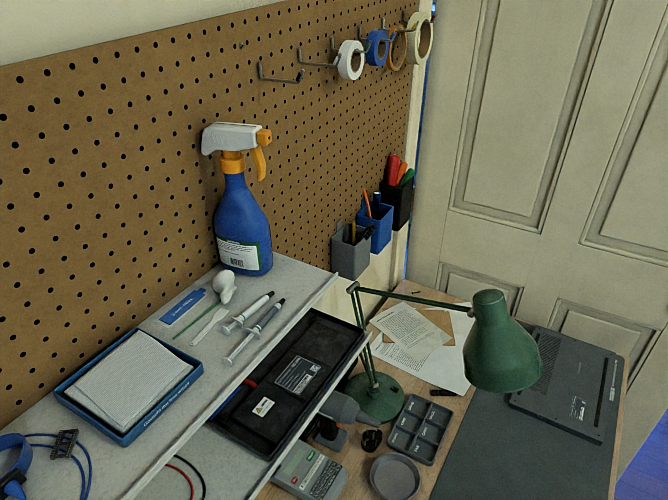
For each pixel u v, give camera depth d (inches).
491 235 56.79
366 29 35.29
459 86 49.51
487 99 48.99
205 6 22.82
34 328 19.23
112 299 22.26
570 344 52.55
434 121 52.92
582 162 47.28
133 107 20.09
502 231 55.77
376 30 33.46
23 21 16.29
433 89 51.08
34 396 20.20
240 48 24.51
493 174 52.90
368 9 34.65
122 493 17.15
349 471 41.63
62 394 20.51
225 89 24.49
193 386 21.01
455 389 48.32
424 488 40.36
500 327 31.88
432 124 53.22
